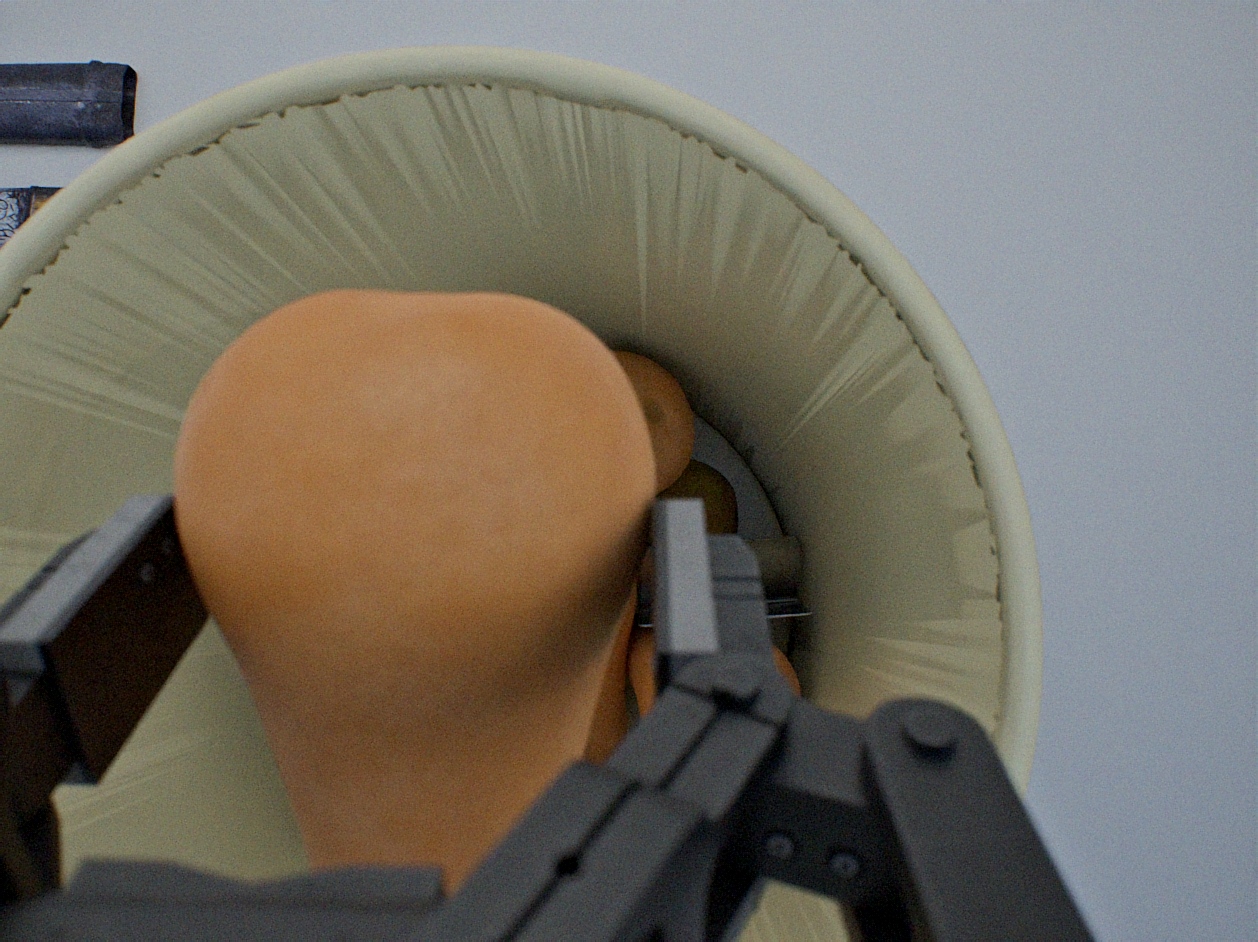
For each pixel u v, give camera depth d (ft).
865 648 1.081
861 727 0.328
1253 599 1.629
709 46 1.772
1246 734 1.605
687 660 0.345
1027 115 1.737
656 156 0.778
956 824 0.270
